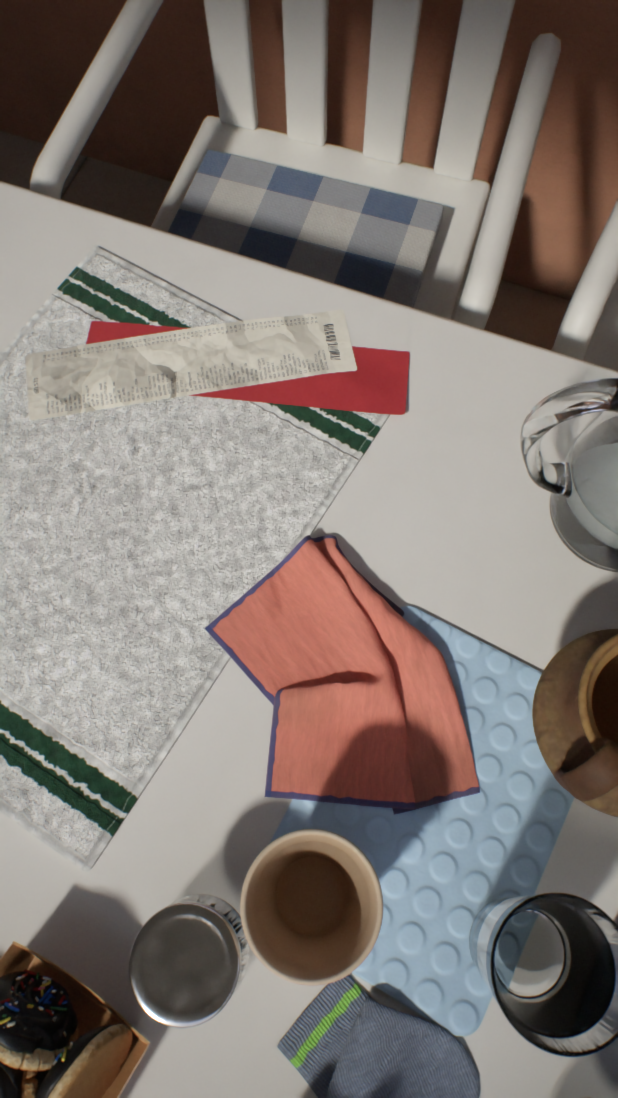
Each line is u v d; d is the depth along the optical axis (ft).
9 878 1.856
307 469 2.211
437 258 3.659
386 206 3.603
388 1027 1.698
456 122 3.532
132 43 3.168
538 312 5.239
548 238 4.862
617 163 4.234
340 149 3.900
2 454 2.236
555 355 2.352
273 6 4.152
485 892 1.825
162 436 2.252
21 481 2.205
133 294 2.427
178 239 2.518
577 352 2.809
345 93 4.466
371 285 3.448
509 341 2.371
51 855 1.873
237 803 1.910
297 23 3.341
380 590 2.098
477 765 1.925
